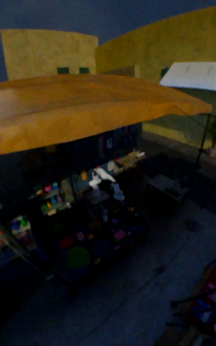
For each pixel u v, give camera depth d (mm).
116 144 3424
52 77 1755
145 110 920
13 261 1545
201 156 5377
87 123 686
